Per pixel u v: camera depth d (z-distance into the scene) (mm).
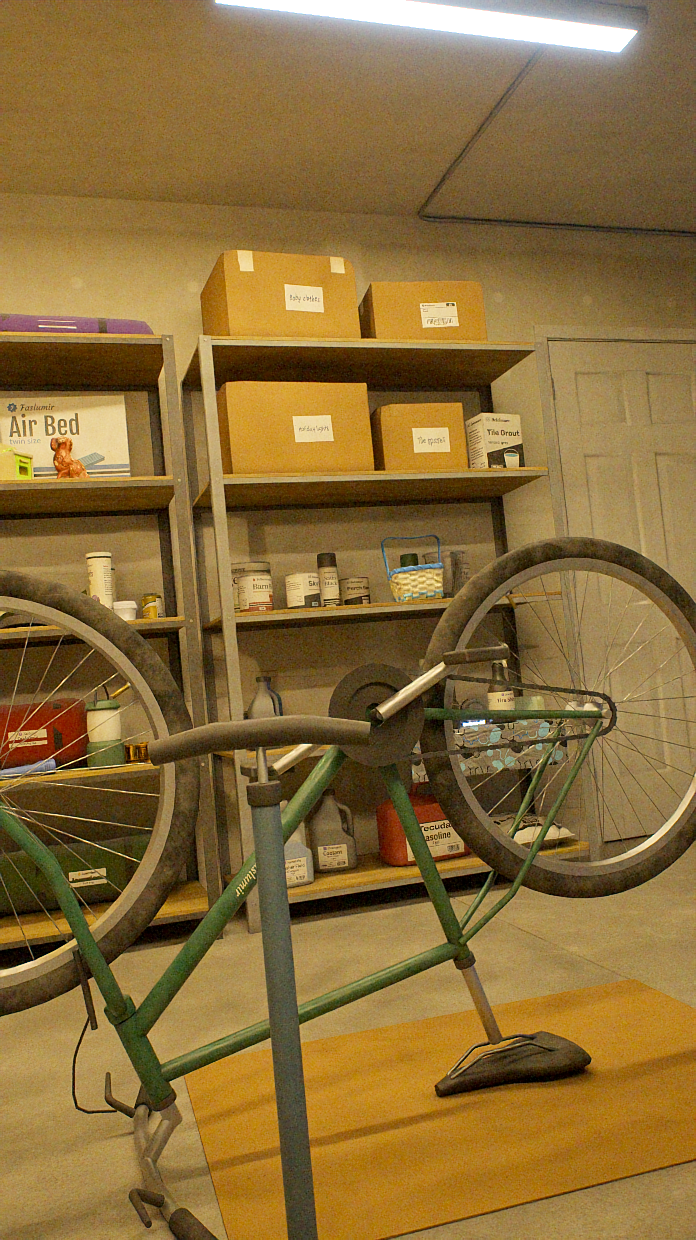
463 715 1664
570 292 3946
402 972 1624
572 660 3270
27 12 2474
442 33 2705
